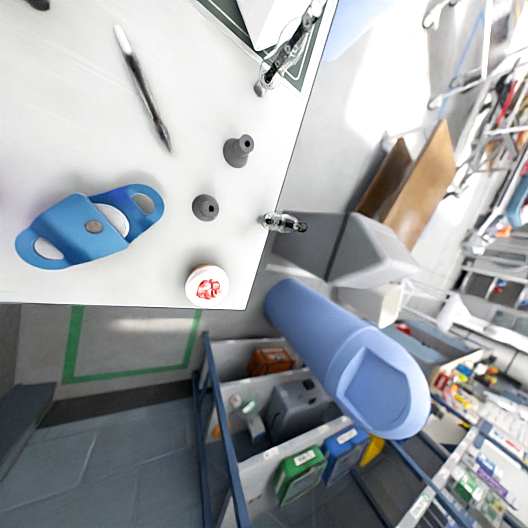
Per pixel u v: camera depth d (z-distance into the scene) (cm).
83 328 97.4
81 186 20.1
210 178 25.9
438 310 372.4
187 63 21.3
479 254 340.0
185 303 29.2
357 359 81.6
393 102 156.4
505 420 194.9
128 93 19.8
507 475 133.4
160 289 26.9
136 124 20.8
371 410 75.1
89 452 85.0
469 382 193.1
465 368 172.2
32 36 16.1
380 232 79.3
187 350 129.9
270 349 144.0
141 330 111.5
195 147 24.0
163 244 25.4
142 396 115.3
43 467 76.8
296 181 133.4
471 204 299.1
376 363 80.6
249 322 149.4
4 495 67.9
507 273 308.1
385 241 75.2
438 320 179.5
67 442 86.0
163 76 20.7
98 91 18.7
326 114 129.7
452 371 171.6
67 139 18.7
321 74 119.8
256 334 156.7
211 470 91.4
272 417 107.9
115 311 102.2
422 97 171.8
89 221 18.1
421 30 148.9
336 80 126.0
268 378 108.0
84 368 102.8
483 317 320.8
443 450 138.4
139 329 110.8
